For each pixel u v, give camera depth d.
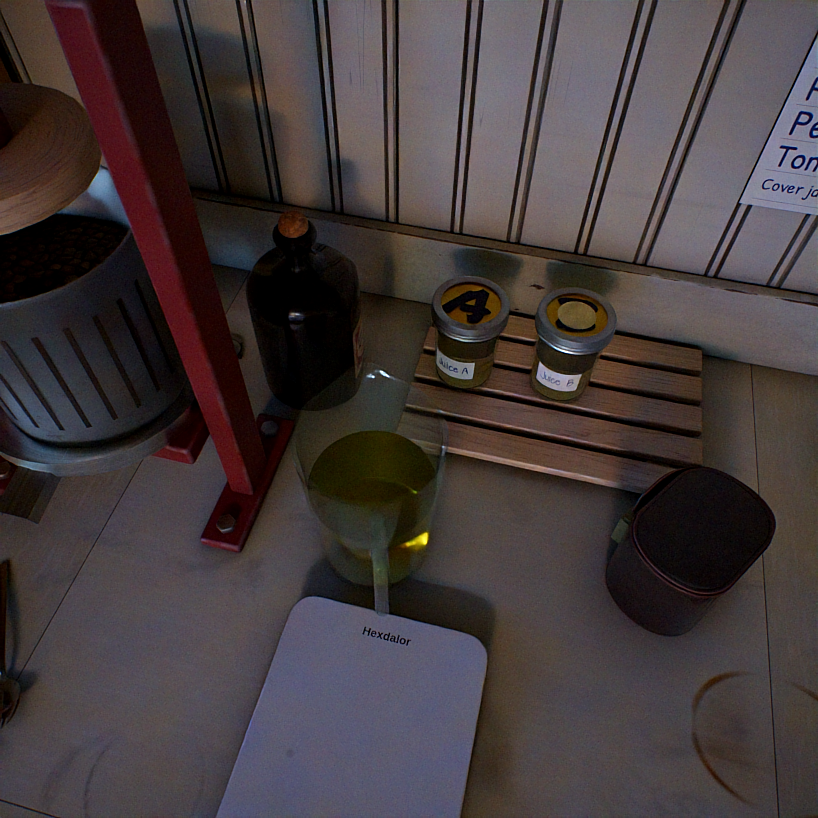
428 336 0.770
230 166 0.761
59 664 0.572
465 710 0.538
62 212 0.543
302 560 0.630
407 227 0.758
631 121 0.613
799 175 0.611
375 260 0.792
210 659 0.576
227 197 0.786
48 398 0.494
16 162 0.401
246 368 0.765
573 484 0.681
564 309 0.655
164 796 0.516
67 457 0.540
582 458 0.676
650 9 0.542
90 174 0.422
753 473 0.692
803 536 0.651
